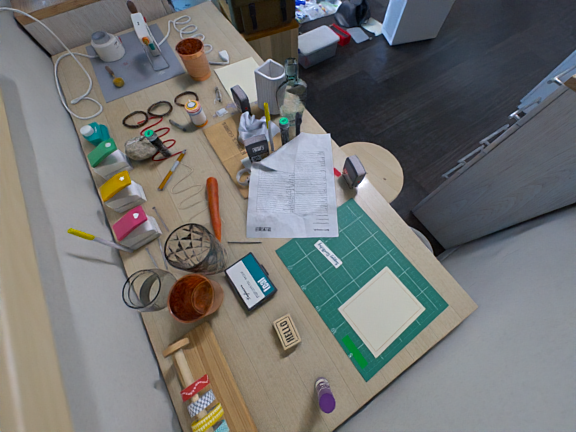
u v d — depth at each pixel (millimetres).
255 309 450
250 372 411
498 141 754
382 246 493
